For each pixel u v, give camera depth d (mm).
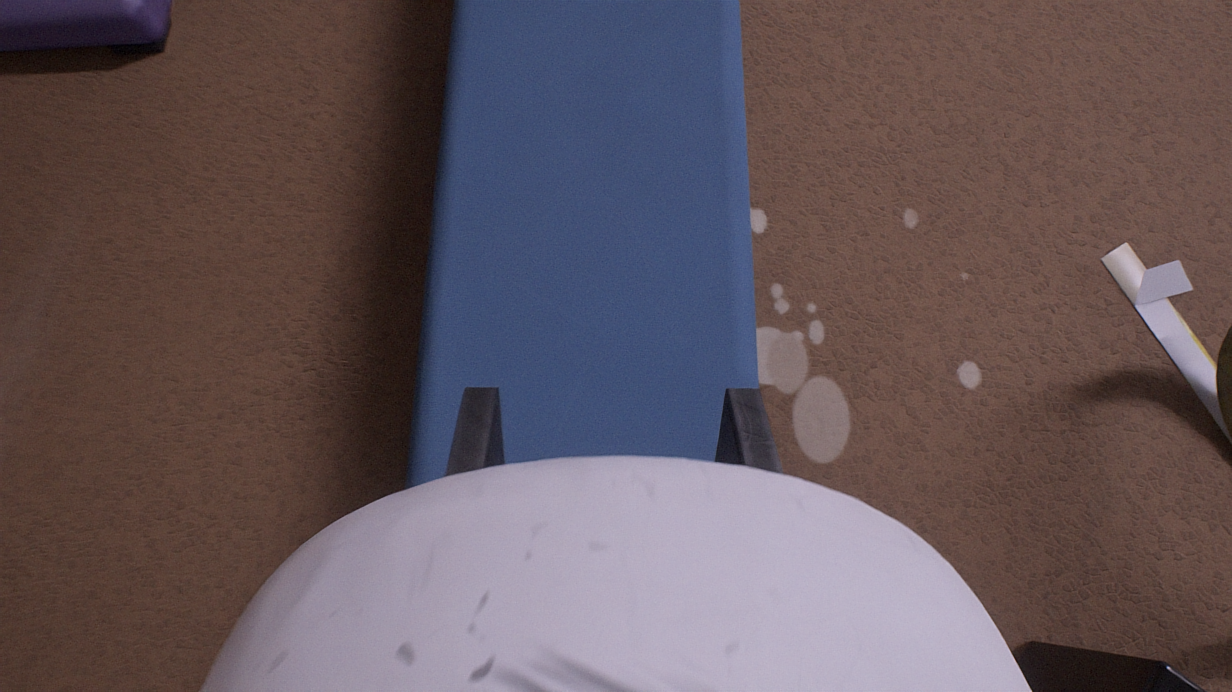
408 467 180
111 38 264
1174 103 262
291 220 253
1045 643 199
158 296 246
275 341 240
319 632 51
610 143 203
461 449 82
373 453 228
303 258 249
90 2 253
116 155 263
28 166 262
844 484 223
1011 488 221
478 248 194
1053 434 226
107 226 254
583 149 202
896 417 229
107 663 210
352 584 54
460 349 185
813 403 230
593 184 199
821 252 246
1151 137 258
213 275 248
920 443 226
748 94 266
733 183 199
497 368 183
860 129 260
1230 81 264
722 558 52
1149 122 259
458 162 202
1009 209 250
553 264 192
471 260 193
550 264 192
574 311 188
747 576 51
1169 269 240
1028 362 233
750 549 53
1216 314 237
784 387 232
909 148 258
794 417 229
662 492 58
